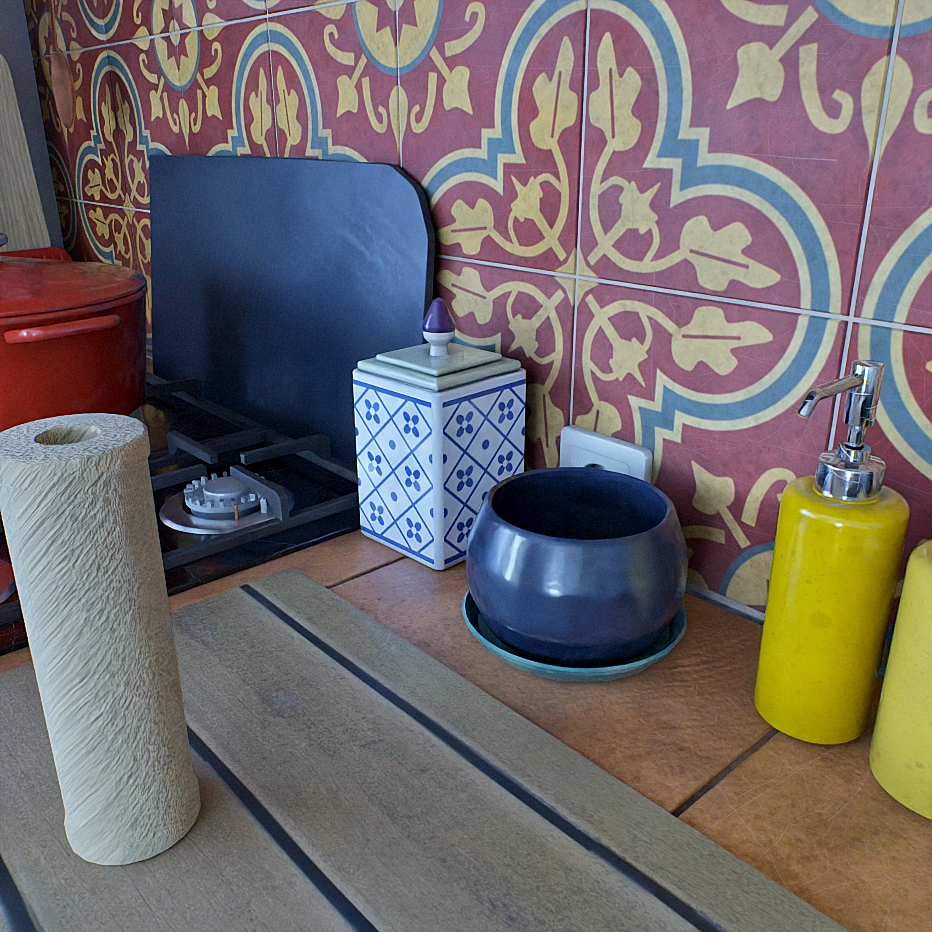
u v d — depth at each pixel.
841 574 0.417
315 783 0.427
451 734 0.461
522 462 0.668
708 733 0.465
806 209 0.481
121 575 0.337
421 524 0.631
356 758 0.444
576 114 0.581
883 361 0.470
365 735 0.460
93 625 0.337
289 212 0.846
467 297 0.706
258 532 0.647
